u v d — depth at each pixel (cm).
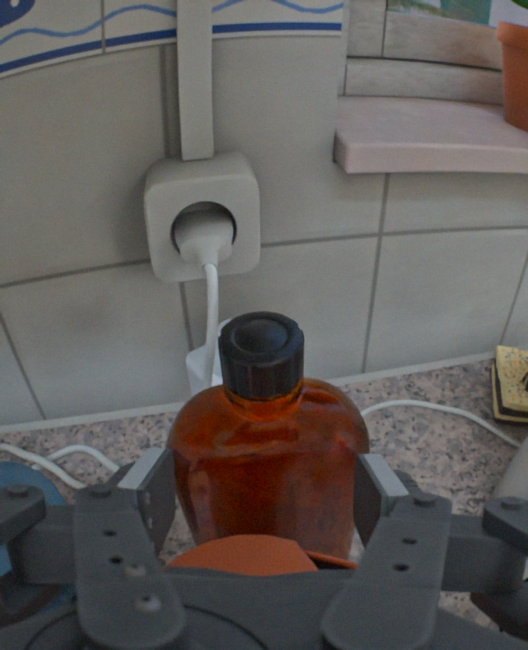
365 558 6.8
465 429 43.0
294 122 29.9
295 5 24.7
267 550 17.9
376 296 41.3
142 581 5.2
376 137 30.9
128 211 30.4
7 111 23.0
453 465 39.9
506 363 43.8
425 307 43.7
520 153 32.9
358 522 13.6
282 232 35.0
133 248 32.2
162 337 37.7
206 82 25.4
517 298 46.5
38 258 30.1
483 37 42.4
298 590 6.8
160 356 38.8
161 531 11.8
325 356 44.1
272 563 17.5
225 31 24.7
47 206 28.0
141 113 26.5
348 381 46.5
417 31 40.7
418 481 38.6
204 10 22.5
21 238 28.7
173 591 5.0
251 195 27.8
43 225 28.7
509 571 9.4
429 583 6.0
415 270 40.7
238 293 37.3
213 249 26.1
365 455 14.1
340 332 42.8
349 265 38.6
